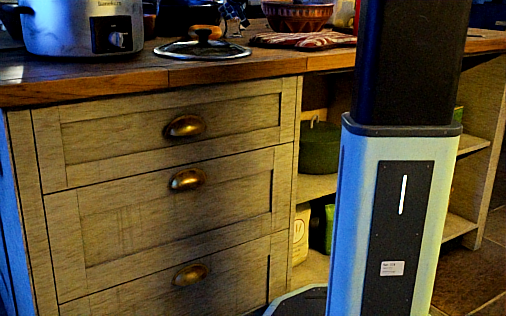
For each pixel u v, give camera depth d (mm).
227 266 1323
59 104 943
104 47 1039
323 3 1690
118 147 1048
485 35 1758
